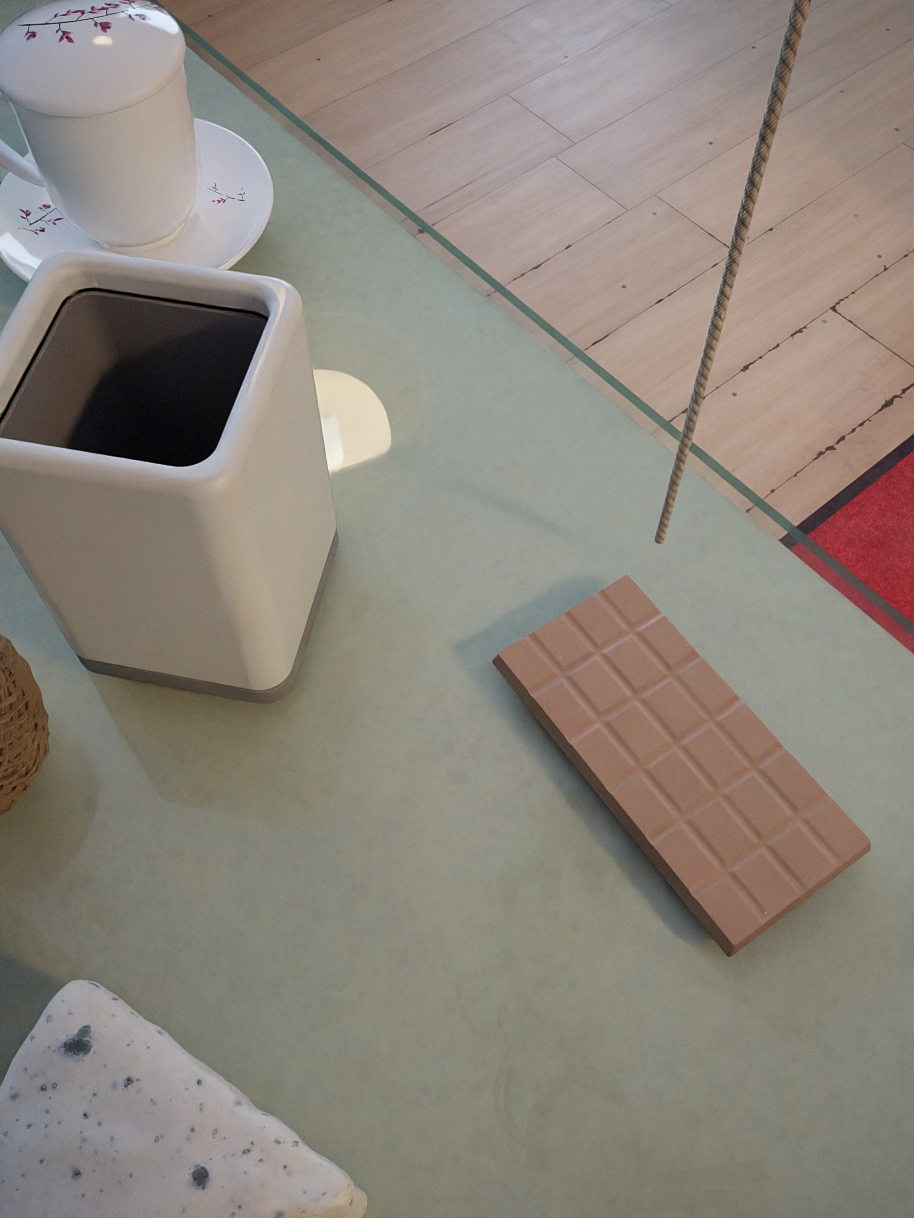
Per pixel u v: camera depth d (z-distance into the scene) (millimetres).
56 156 528
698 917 417
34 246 591
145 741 465
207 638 420
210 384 426
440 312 590
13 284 601
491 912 428
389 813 448
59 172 537
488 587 503
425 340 580
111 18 515
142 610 412
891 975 416
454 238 1946
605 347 1815
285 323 375
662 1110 392
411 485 532
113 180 537
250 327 395
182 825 446
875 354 1806
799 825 429
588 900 430
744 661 483
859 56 2209
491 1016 409
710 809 432
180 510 349
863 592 499
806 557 1599
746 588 502
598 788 441
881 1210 376
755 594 500
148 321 403
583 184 2018
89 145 519
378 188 635
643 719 451
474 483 532
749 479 1678
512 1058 401
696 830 428
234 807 450
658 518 522
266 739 465
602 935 423
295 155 655
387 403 558
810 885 417
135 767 459
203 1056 402
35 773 433
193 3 2306
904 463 1685
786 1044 403
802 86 2161
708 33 2249
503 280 1893
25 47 508
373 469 537
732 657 484
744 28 2258
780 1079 397
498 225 1963
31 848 441
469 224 1964
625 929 425
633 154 2060
